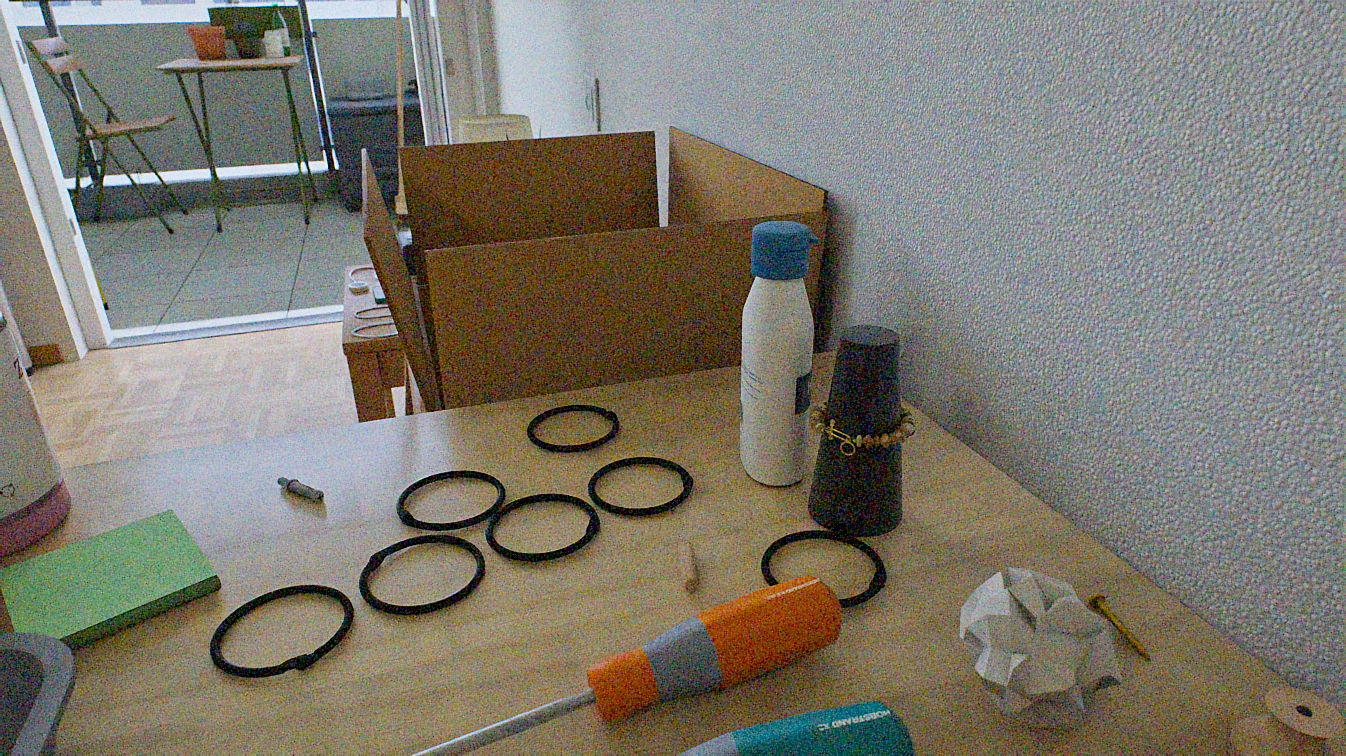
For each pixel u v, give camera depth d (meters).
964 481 0.472
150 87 4.174
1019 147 0.496
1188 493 0.419
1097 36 0.431
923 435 0.522
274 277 3.240
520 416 0.554
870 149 0.647
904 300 0.633
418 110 4.094
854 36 0.646
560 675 0.343
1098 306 0.456
